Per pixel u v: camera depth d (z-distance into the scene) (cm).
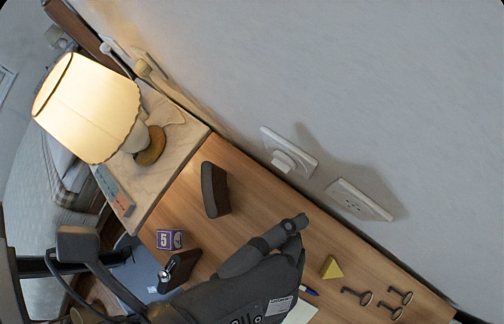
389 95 7.0
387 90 6.9
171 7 11.0
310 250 34.1
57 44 114.2
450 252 12.2
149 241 39.9
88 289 102.0
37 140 79.0
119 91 27.8
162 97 53.6
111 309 95.0
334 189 22.3
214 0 8.4
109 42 34.9
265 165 46.9
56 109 18.3
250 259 13.8
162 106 52.5
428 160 7.9
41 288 54.3
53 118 18.9
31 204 64.2
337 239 33.7
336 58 7.6
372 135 10.4
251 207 38.2
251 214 37.9
